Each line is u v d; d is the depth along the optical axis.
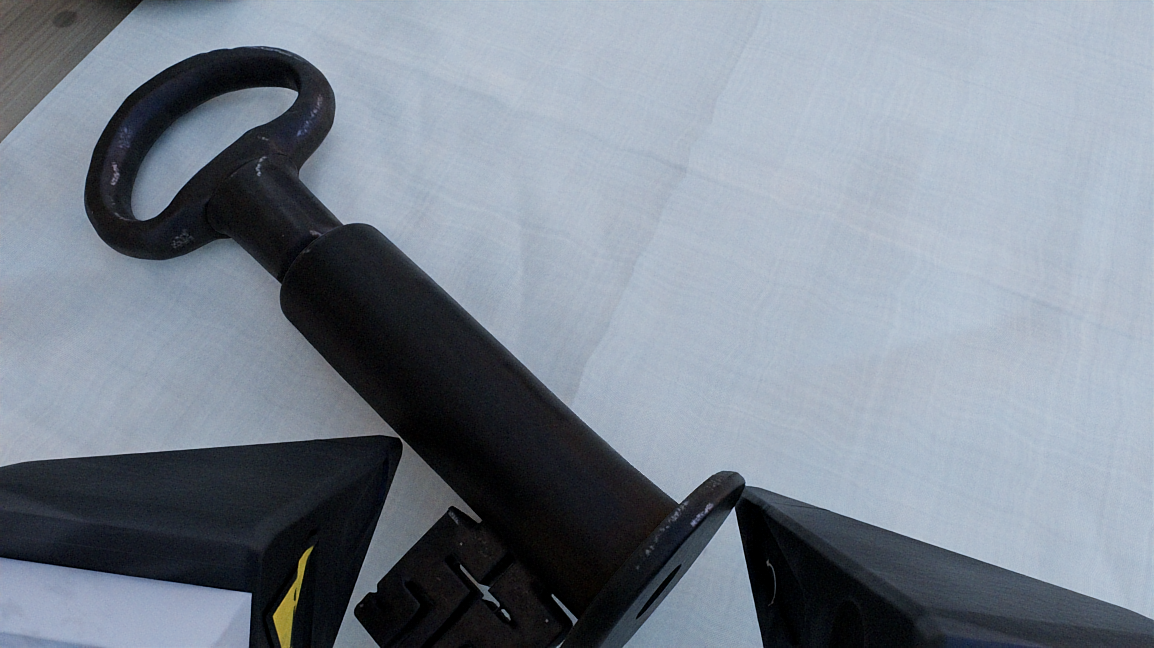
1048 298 0.149
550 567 0.102
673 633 0.121
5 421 0.135
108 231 0.140
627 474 0.106
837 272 0.151
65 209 0.155
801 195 0.159
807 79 0.173
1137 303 0.149
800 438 0.136
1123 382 0.142
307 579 0.075
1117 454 0.136
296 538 0.066
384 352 0.115
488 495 0.107
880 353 0.144
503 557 0.107
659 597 0.113
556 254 0.152
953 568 0.079
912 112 0.170
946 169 0.163
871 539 0.089
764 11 0.182
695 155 0.163
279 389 0.139
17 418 0.135
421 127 0.165
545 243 0.153
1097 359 0.144
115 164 0.149
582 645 0.091
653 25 0.180
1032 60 0.177
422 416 0.112
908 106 0.170
